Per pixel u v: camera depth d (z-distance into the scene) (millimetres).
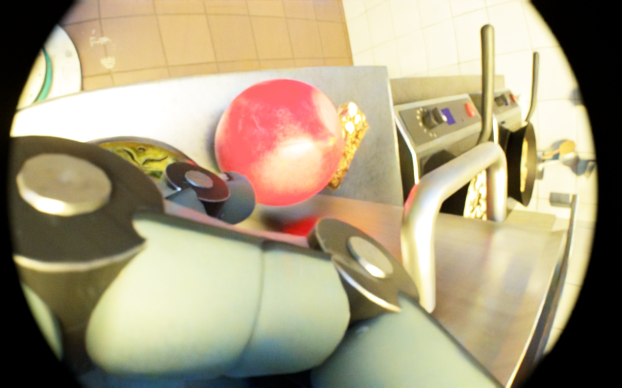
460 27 1016
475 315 69
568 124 810
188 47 983
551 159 899
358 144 277
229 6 1059
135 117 169
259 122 134
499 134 627
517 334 58
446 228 118
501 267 81
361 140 306
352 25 1445
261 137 133
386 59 1353
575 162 814
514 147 653
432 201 67
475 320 68
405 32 1219
